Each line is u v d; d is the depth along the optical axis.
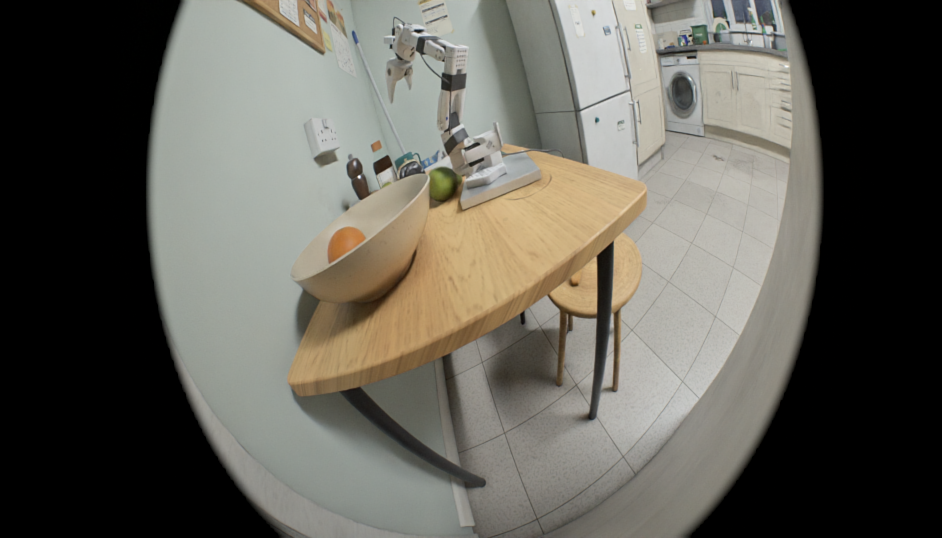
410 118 1.465
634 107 1.224
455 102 0.432
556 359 0.765
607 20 1.087
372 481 0.180
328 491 0.090
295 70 0.383
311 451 0.117
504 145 0.745
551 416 0.574
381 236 0.195
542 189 0.349
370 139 1.060
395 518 0.148
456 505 0.320
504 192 0.388
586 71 1.110
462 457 0.525
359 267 0.184
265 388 0.105
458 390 0.789
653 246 0.970
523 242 0.251
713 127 1.356
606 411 0.492
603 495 0.253
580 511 0.242
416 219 0.244
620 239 0.566
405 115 1.449
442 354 0.180
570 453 0.430
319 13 0.557
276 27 0.276
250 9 0.157
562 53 1.112
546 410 0.601
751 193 0.625
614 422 0.444
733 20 0.745
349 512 0.088
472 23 1.442
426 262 0.293
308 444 0.121
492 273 0.226
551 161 0.442
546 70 1.328
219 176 0.119
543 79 1.403
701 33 1.208
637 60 1.272
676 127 1.916
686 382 0.368
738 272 0.453
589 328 0.813
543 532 0.222
